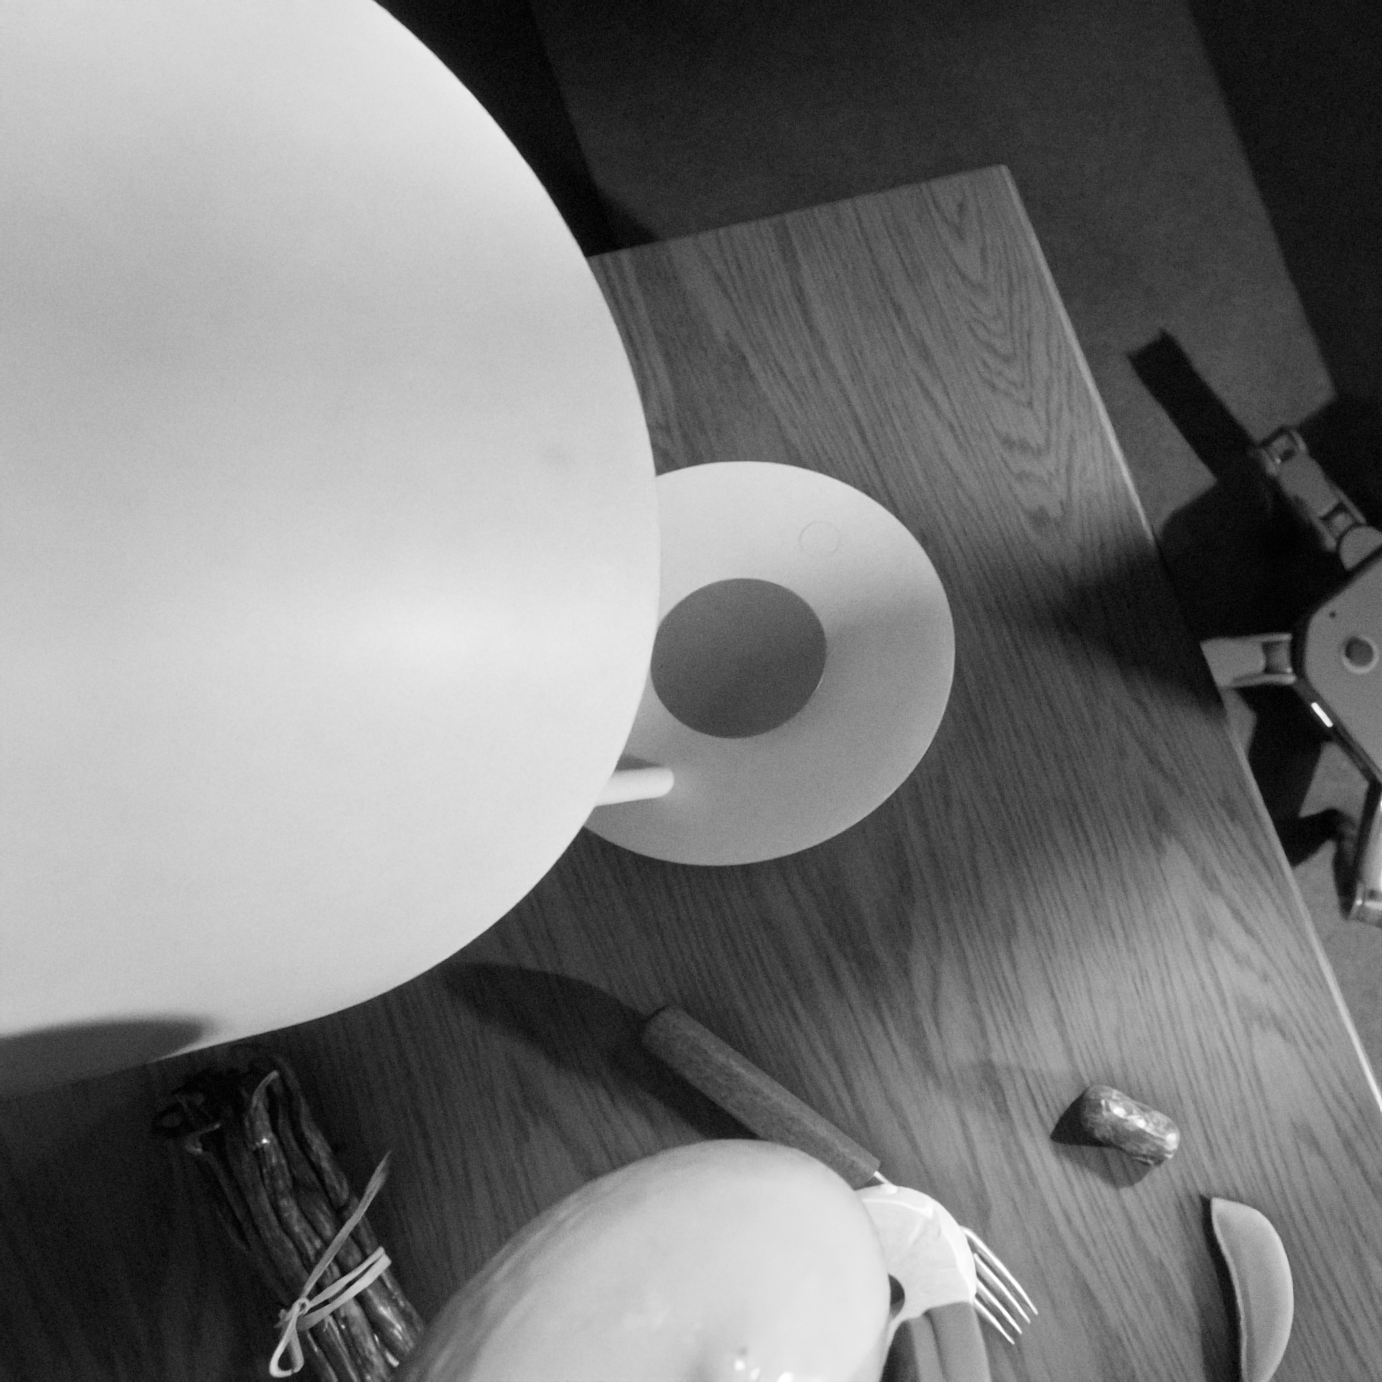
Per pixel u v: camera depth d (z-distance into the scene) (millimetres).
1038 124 1227
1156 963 389
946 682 371
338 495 94
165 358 82
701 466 363
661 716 347
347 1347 294
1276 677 934
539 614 116
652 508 130
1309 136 1318
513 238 116
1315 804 1168
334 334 95
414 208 106
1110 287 1214
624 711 133
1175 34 1295
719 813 346
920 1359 112
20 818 79
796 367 393
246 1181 292
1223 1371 370
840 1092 355
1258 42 1324
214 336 86
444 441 104
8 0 80
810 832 352
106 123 83
